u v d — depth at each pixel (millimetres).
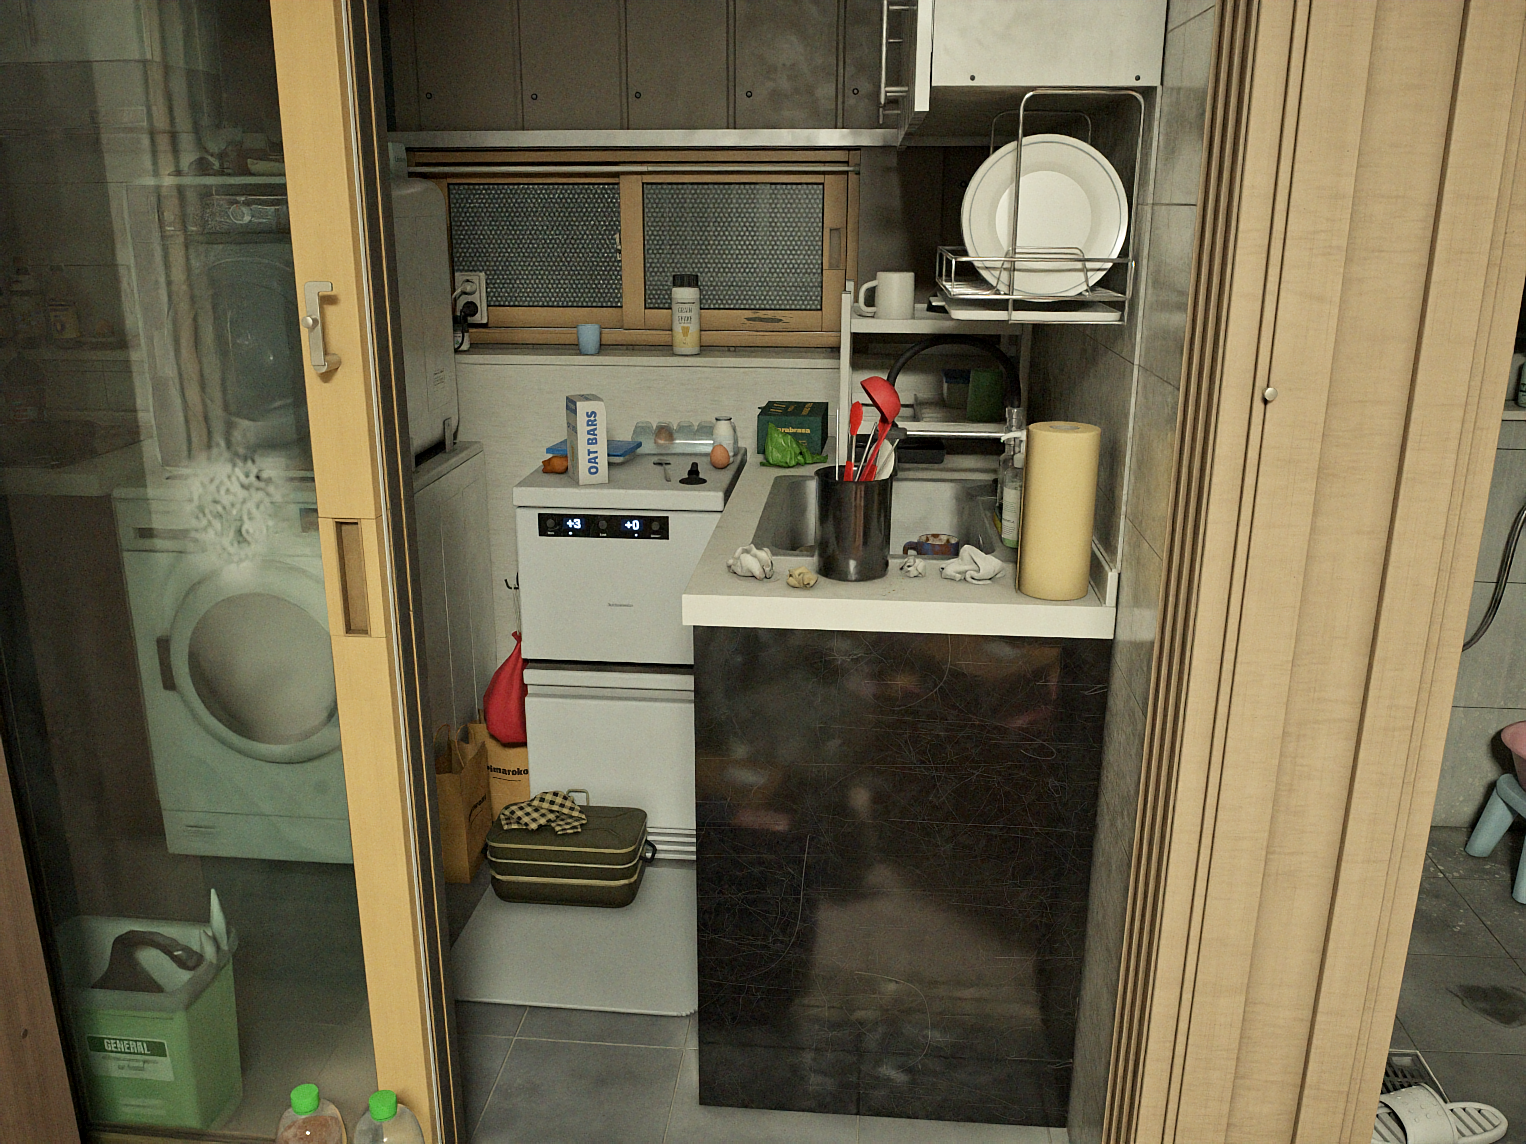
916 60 1527
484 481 2986
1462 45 1095
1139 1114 1452
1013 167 1631
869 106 2826
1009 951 1866
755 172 2946
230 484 1369
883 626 1734
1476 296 1150
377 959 1514
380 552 1368
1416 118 1123
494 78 2884
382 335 1355
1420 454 1196
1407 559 1226
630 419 2963
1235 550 1248
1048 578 1716
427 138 2919
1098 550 1786
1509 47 1088
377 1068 1561
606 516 2513
